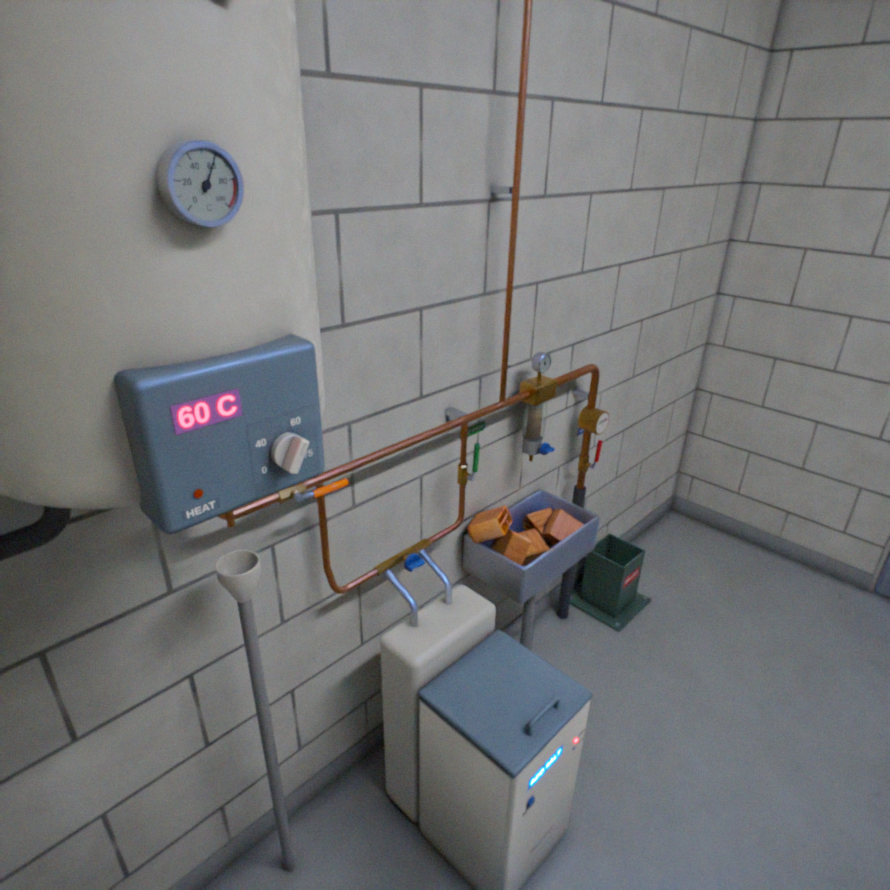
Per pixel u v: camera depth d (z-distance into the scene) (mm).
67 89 468
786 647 2300
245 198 583
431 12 1169
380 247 1268
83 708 1130
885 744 1931
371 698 1790
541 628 2367
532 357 1802
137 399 548
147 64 487
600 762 1857
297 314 693
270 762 1370
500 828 1342
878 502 2469
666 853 1621
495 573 1787
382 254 1278
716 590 2589
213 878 1543
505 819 1318
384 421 1447
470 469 1765
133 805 1289
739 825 1692
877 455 2419
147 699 1225
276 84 591
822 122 2213
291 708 1549
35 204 494
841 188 2233
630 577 2383
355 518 1486
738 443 2804
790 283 2448
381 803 1730
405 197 1271
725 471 2890
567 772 1482
